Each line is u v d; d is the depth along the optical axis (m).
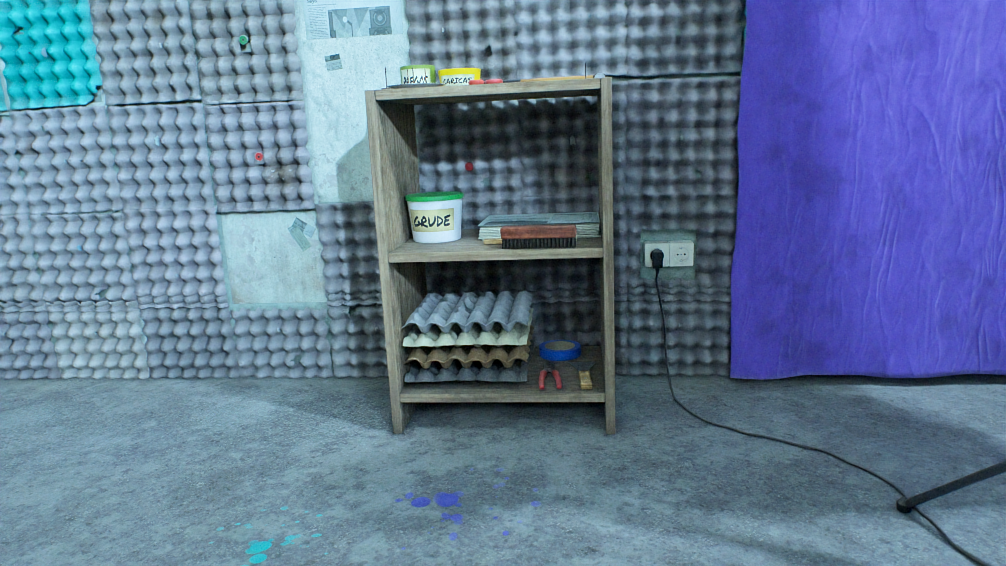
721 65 1.835
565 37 1.833
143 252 2.118
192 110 2.014
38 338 2.228
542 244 1.581
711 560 1.160
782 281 1.820
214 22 1.918
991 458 1.454
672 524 1.269
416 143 1.913
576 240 1.627
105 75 1.996
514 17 1.852
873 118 1.712
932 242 1.755
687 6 1.802
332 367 2.152
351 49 1.935
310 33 1.936
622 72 1.840
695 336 1.993
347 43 1.932
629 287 1.964
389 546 1.242
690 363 1.990
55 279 2.154
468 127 1.923
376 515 1.345
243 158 2.004
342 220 1.999
